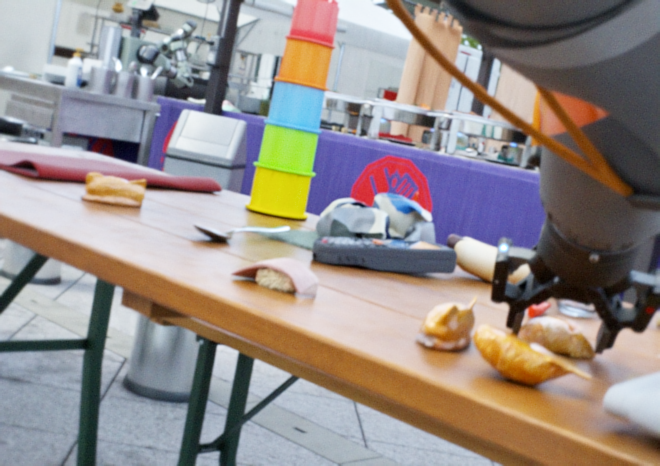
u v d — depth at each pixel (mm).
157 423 2930
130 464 2572
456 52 8520
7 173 1472
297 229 1475
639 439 650
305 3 1578
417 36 598
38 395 2975
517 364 731
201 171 5245
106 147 5772
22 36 9742
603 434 645
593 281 788
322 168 6195
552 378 739
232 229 1328
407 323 899
